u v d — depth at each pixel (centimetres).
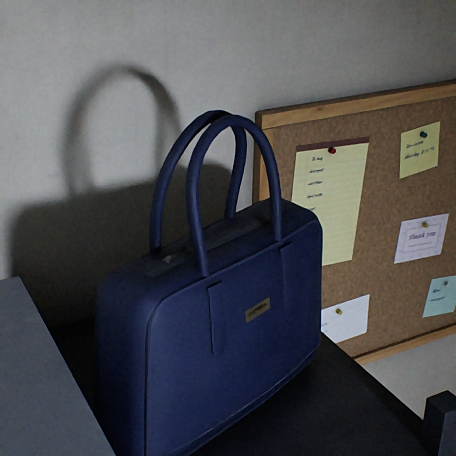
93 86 95.6
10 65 89.8
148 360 73.2
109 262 106.7
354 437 86.1
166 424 76.9
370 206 124.0
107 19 93.1
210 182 109.4
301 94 110.8
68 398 72.4
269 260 82.2
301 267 87.1
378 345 138.5
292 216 87.3
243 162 83.9
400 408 90.6
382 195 124.3
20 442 67.2
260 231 84.3
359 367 97.3
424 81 120.9
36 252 100.9
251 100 107.3
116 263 107.3
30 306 86.0
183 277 74.9
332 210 120.4
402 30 114.9
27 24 88.9
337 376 95.6
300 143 112.4
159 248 79.5
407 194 126.9
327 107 111.4
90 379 94.3
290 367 90.2
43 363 77.0
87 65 94.2
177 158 74.6
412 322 140.5
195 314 75.0
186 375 76.3
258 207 89.1
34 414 70.4
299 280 87.4
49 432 68.4
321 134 113.6
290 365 90.0
